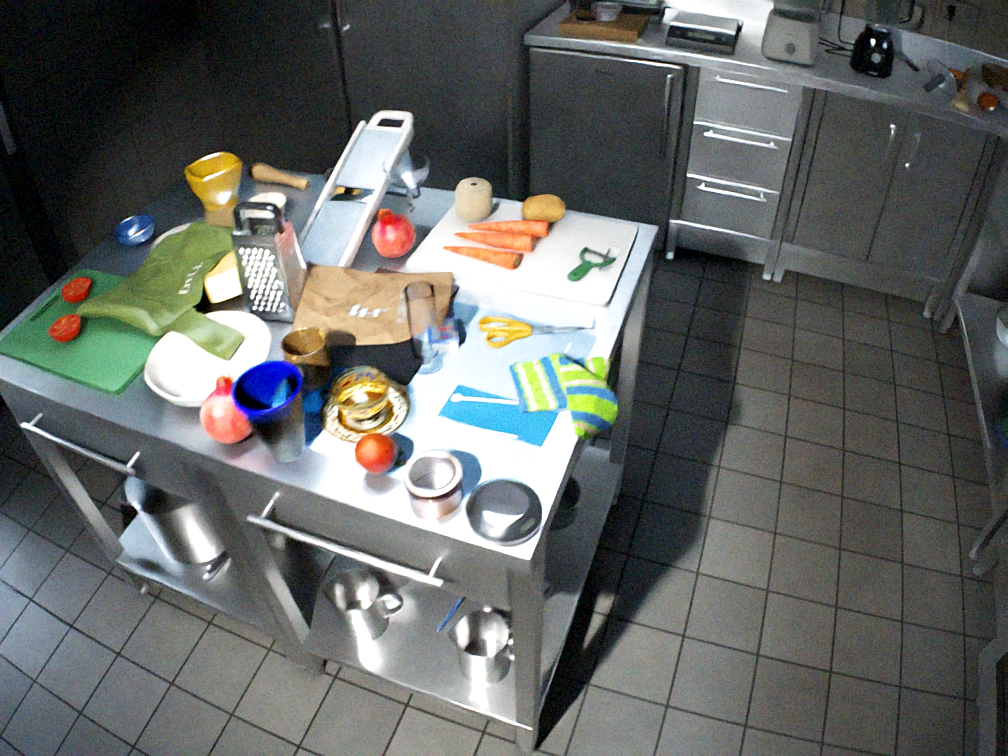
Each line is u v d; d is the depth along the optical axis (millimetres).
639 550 1949
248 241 1140
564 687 1664
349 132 2908
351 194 1375
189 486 1188
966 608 1755
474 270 1325
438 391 1110
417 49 2533
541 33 2502
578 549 1732
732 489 2095
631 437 2254
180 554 1654
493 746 1558
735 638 1744
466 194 1402
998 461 1884
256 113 2968
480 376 1133
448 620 1590
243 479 1022
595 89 2573
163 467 1174
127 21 2588
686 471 2150
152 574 1665
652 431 2271
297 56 2705
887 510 2018
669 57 2372
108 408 1089
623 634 1765
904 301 2786
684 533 1986
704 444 2228
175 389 1103
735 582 1864
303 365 1052
